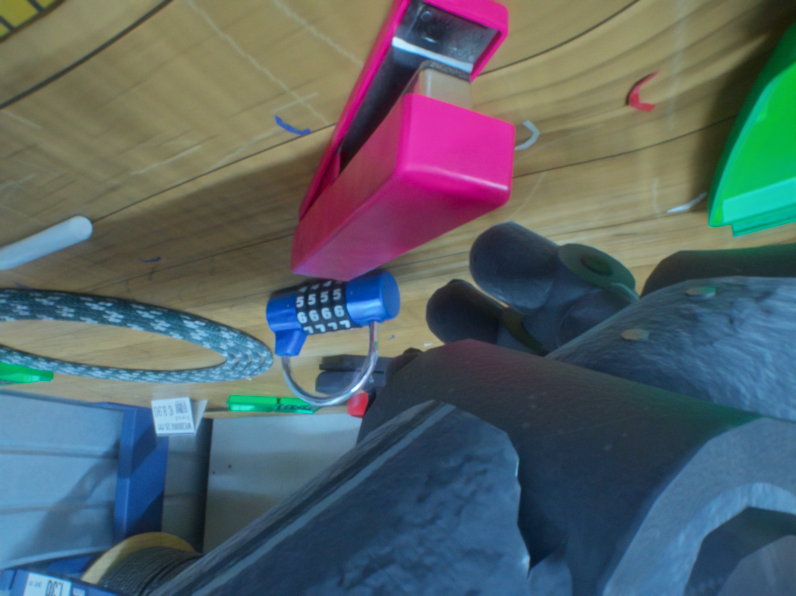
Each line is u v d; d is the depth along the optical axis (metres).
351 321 0.207
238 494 0.916
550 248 0.084
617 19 0.090
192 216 0.167
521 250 0.085
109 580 0.660
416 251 0.192
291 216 0.166
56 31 0.096
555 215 0.161
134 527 0.757
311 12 0.087
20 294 0.236
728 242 0.175
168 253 0.198
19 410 0.662
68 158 0.132
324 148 0.130
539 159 0.131
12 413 0.653
